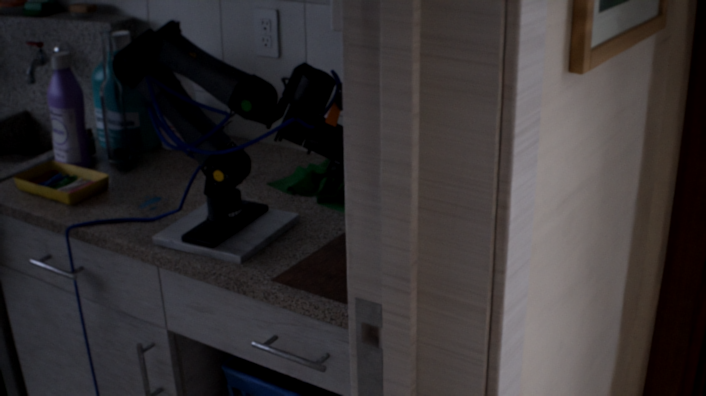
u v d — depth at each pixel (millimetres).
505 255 827
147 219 1726
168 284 1663
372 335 967
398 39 759
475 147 784
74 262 1795
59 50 2220
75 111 1904
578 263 1071
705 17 1136
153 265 1662
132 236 1673
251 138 2143
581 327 1155
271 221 1696
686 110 1210
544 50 777
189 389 1823
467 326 877
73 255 1786
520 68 742
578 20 847
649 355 1418
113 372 1896
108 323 1824
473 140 782
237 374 1763
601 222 1111
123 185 1894
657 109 1214
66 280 1840
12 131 2387
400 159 814
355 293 931
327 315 1461
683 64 1196
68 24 2172
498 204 806
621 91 1048
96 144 2127
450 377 917
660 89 1203
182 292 1652
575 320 1123
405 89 778
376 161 844
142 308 1739
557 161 918
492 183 792
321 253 1617
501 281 841
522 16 718
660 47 1153
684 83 1208
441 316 887
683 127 1225
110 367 1894
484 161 786
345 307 1455
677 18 1170
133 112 2015
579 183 997
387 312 904
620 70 1025
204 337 1677
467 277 851
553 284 1010
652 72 1147
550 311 1026
